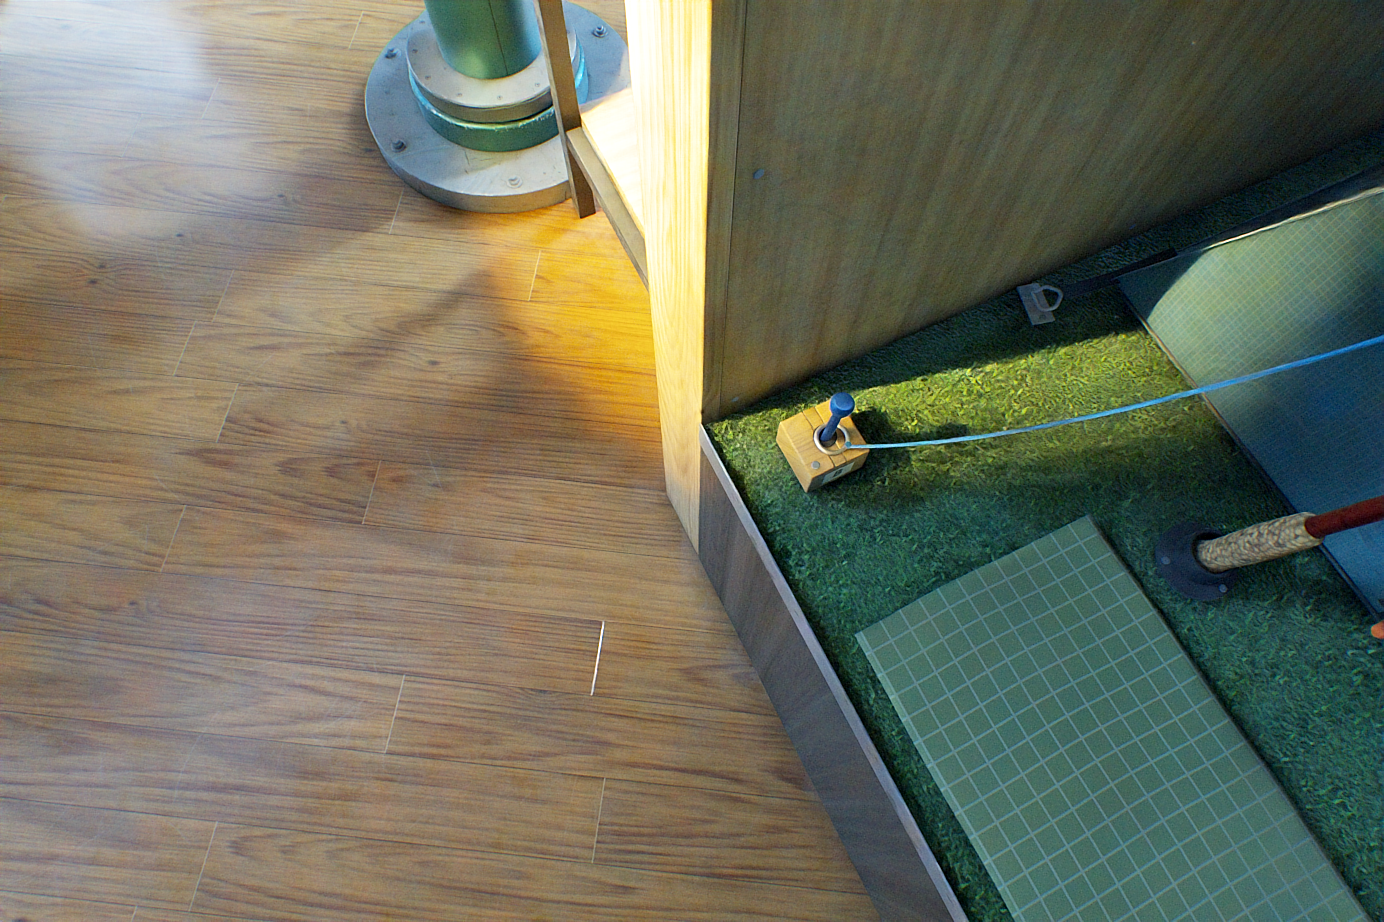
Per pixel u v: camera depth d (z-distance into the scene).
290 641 1.126
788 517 0.749
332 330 1.313
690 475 0.956
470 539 1.190
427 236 1.388
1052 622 0.714
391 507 1.204
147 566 1.159
